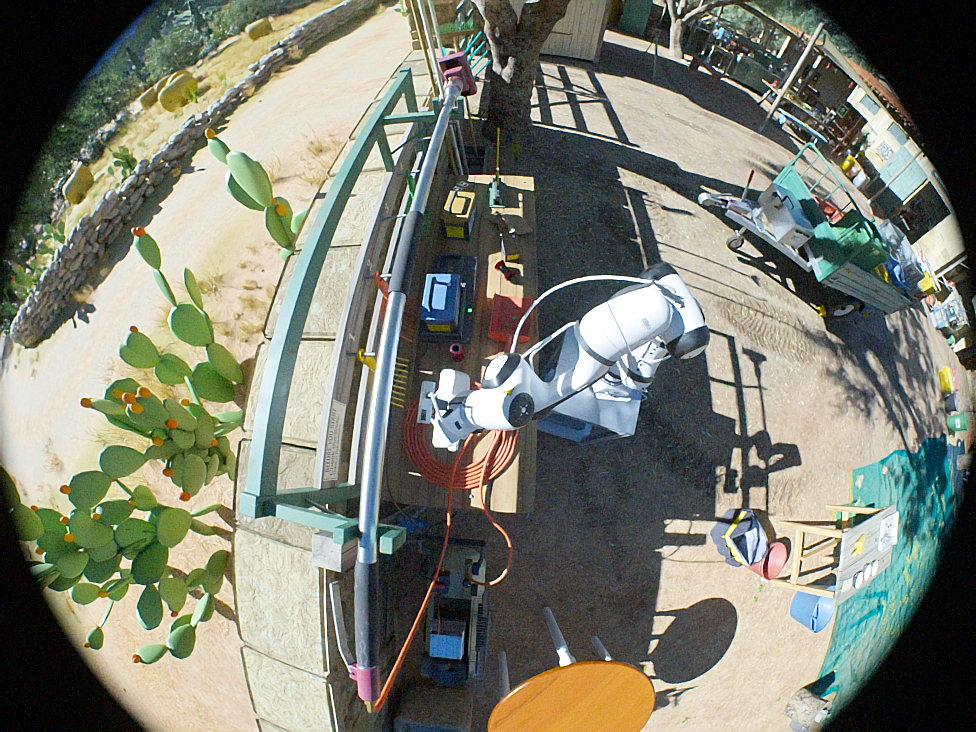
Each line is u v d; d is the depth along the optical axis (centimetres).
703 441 185.4
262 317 217.4
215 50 1095.0
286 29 723.9
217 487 176.0
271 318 100.2
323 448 65.4
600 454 185.4
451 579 125.6
